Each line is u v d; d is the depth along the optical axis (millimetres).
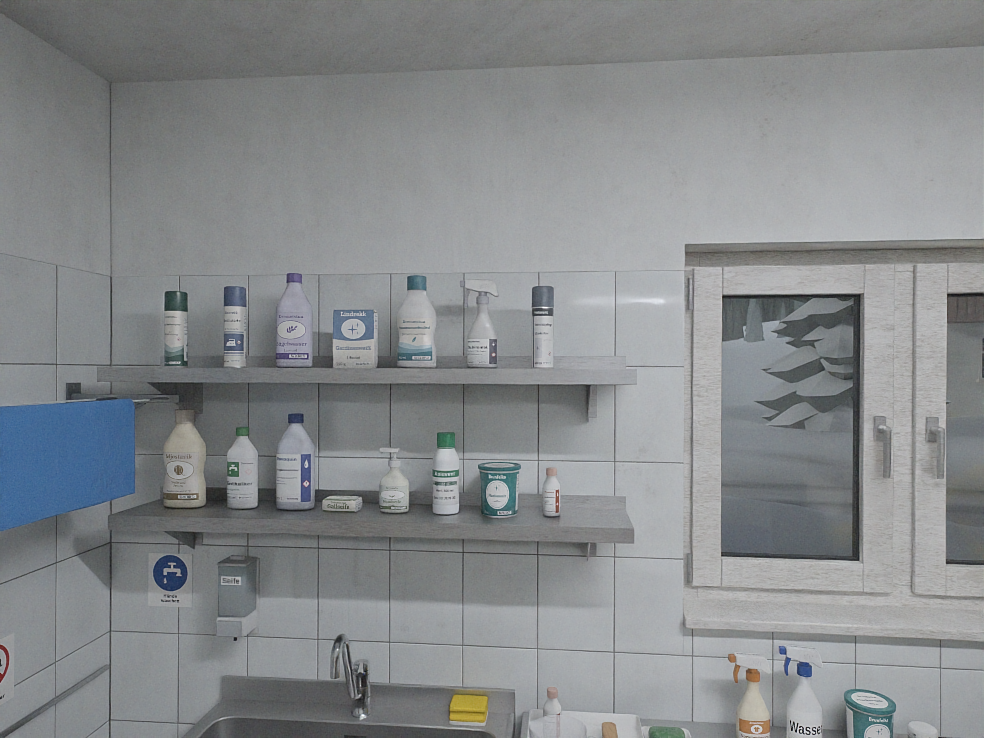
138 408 1901
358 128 1836
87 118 1816
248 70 1820
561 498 1780
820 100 1717
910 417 1820
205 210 1881
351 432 1841
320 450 1850
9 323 1561
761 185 1732
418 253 1822
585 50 1698
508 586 1800
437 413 1817
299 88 1852
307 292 1852
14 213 1577
